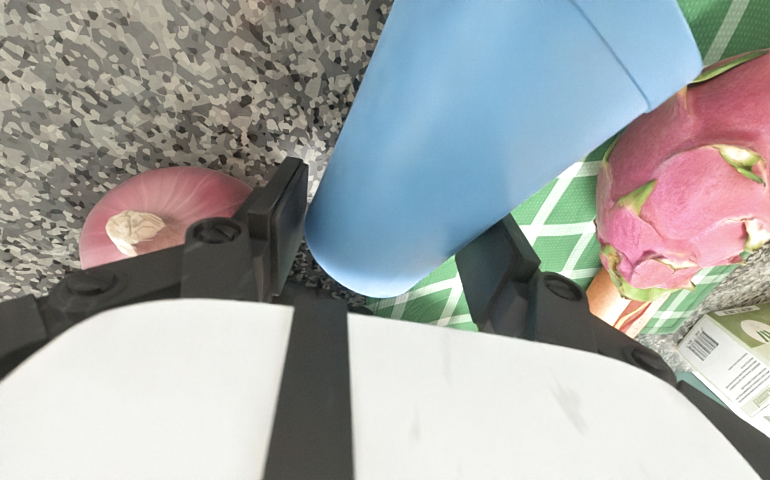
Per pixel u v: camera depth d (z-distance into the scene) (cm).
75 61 12.3
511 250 8.9
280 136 15.0
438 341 5.0
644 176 14.2
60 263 16.8
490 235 10.2
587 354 5.6
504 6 5.7
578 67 6.2
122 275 6.4
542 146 7.5
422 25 6.9
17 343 5.3
